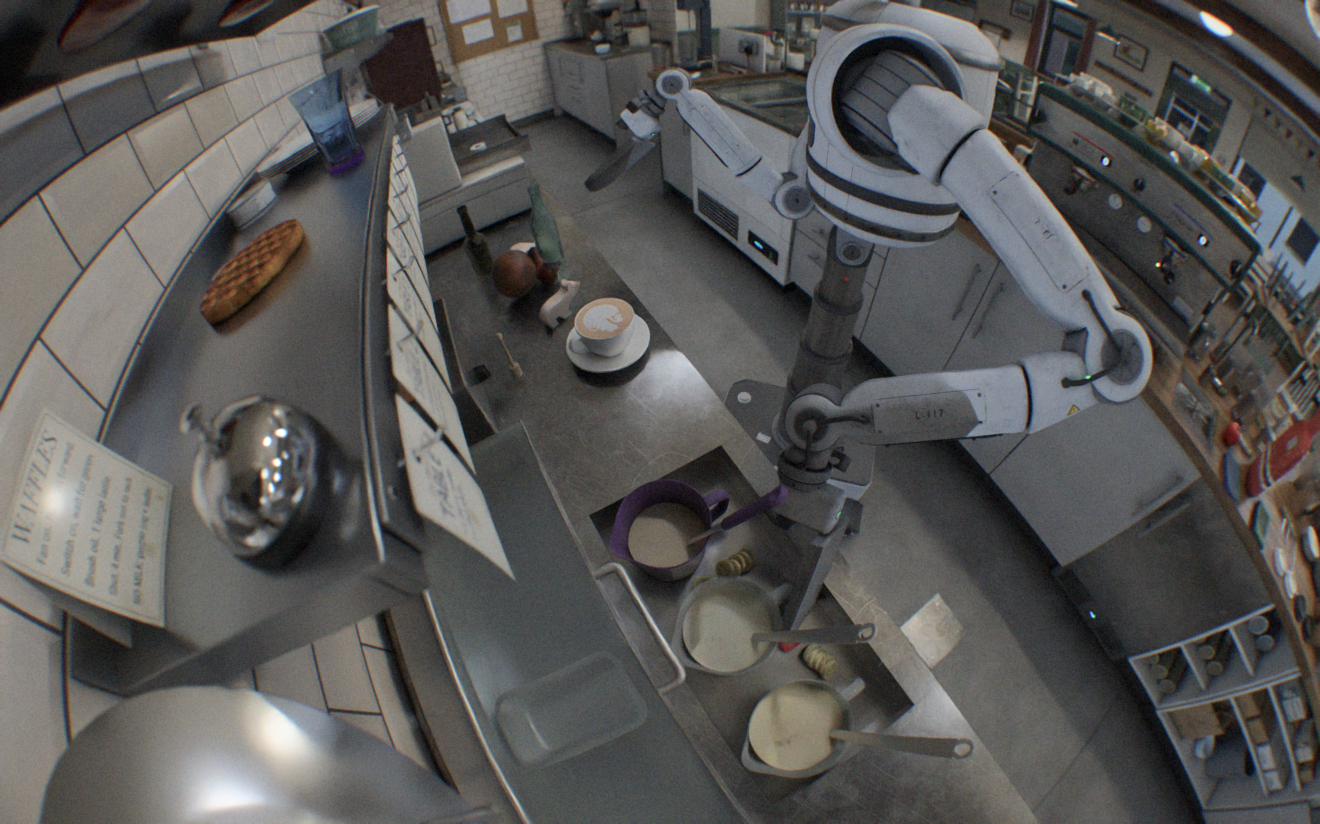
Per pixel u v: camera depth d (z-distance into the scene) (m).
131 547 0.101
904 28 0.349
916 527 1.498
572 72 3.355
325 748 0.117
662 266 2.423
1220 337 2.069
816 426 0.476
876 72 0.394
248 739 0.087
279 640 0.132
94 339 0.130
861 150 0.537
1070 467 1.071
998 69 0.428
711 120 0.799
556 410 0.771
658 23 2.813
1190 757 0.499
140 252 0.199
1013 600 1.274
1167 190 0.527
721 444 0.719
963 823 0.332
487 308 0.946
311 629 0.141
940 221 0.650
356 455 0.168
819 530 0.518
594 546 0.627
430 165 0.917
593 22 3.407
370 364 0.206
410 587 0.161
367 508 0.153
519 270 0.867
